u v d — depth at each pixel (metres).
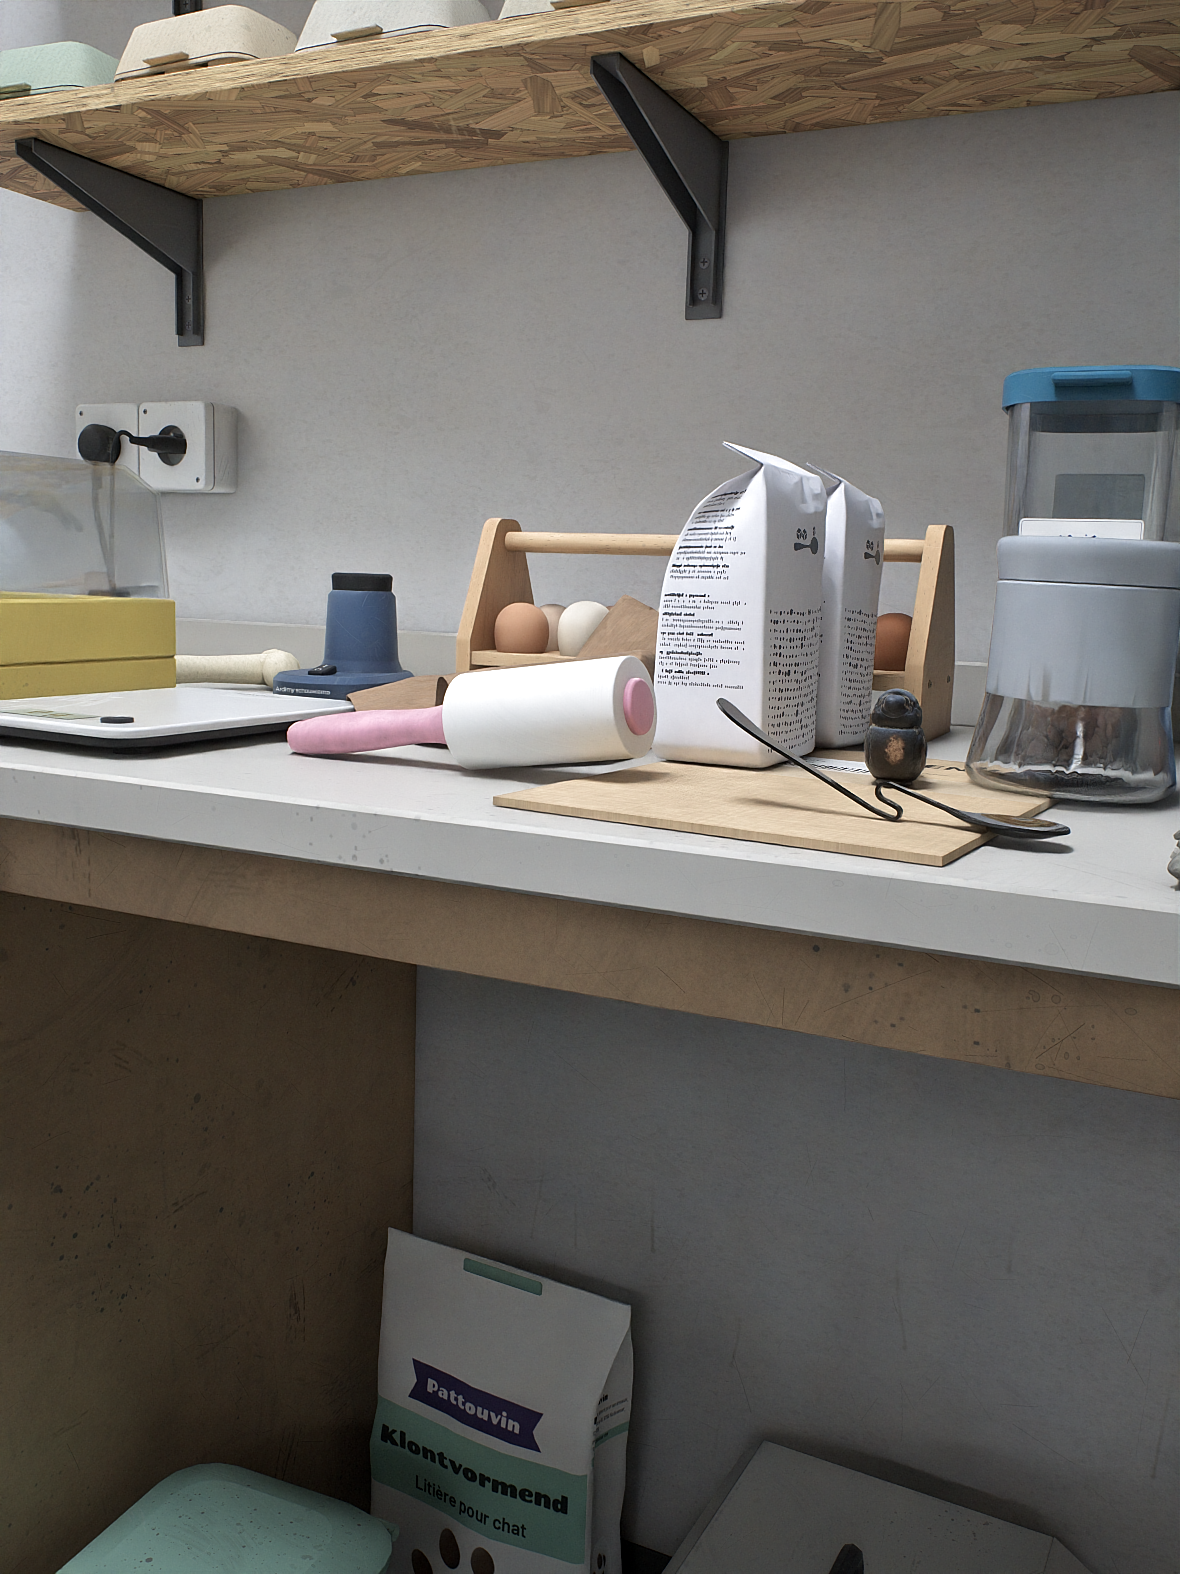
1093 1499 1.122
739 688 0.740
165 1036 1.033
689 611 0.747
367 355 1.295
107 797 0.689
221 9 1.106
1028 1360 1.132
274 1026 1.152
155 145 1.186
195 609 1.420
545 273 1.206
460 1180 1.359
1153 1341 1.086
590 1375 1.133
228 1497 0.992
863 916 0.526
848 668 0.853
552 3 0.985
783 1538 1.013
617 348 1.185
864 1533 1.021
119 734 0.735
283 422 1.345
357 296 1.292
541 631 1.064
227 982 1.092
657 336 1.168
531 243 1.209
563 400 1.213
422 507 1.288
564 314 1.203
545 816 0.612
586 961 0.649
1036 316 1.036
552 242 1.200
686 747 0.759
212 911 0.746
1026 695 0.686
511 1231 1.340
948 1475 1.173
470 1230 1.361
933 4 0.846
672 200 1.091
